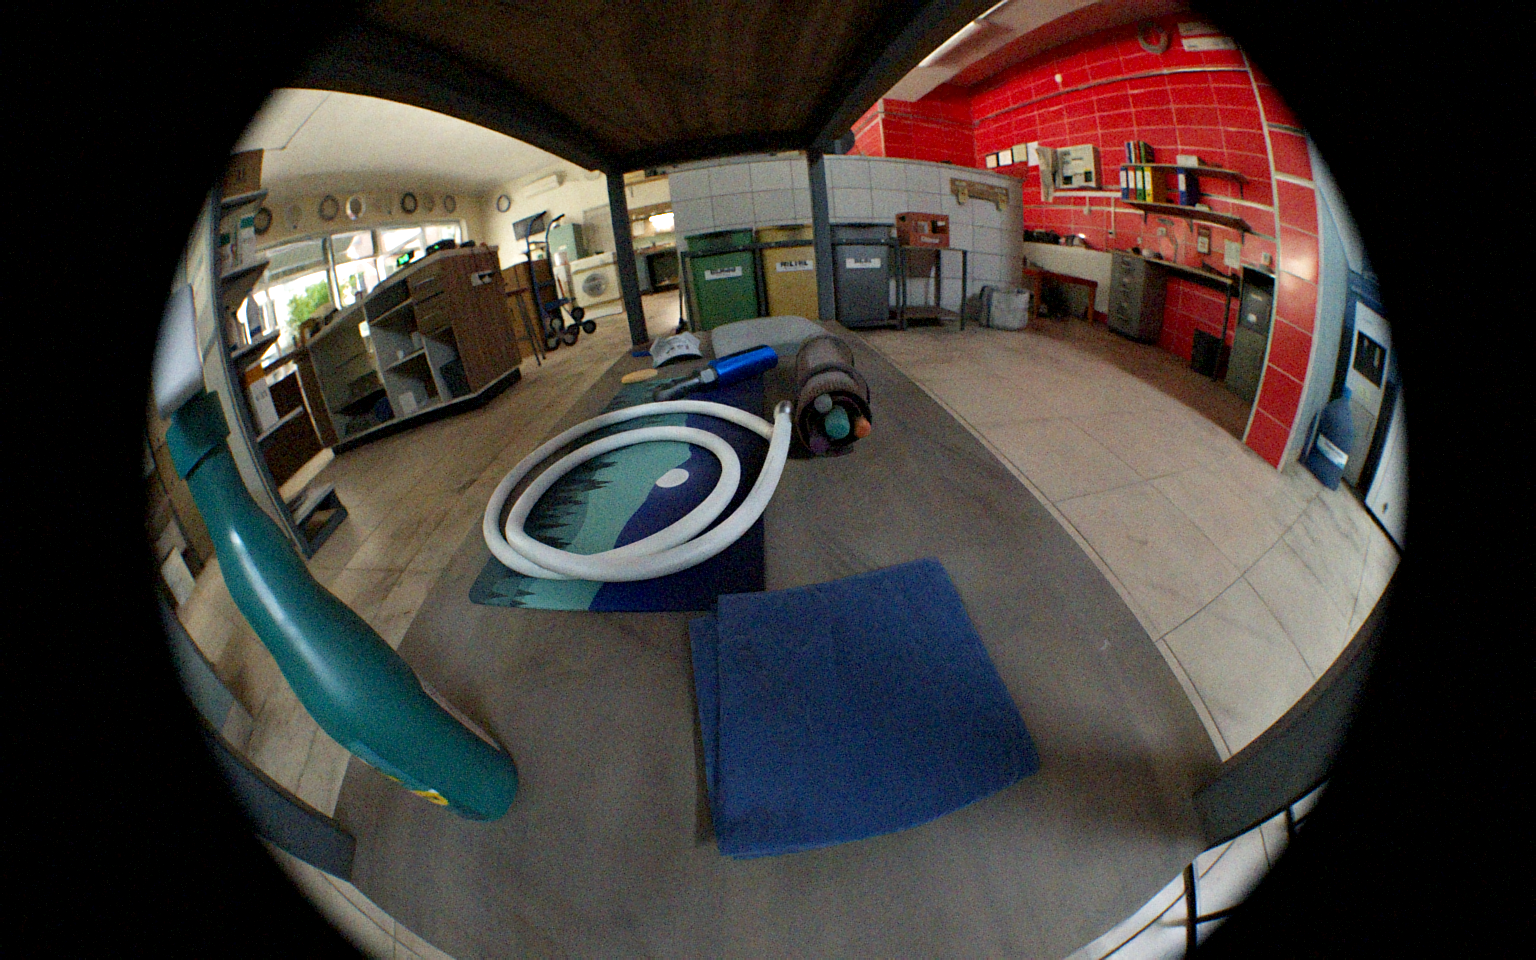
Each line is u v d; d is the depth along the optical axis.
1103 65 1.198
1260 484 0.606
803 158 1.905
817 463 0.384
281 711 0.235
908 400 0.502
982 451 0.376
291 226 1.225
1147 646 0.157
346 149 1.217
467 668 0.194
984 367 1.548
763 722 0.164
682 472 0.388
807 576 0.261
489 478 1.080
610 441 0.437
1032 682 0.166
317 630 0.061
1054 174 2.589
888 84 0.438
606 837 0.117
